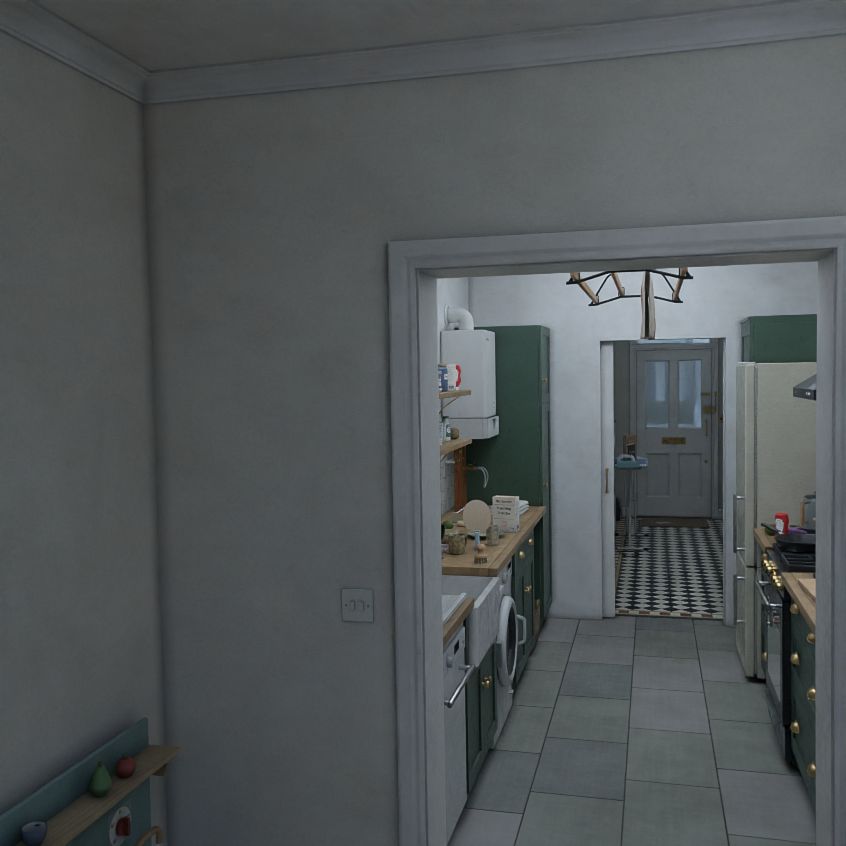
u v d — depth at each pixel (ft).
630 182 7.033
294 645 7.943
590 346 21.409
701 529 33.741
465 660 11.902
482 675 12.971
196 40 7.043
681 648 19.416
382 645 7.746
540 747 14.430
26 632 6.490
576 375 21.527
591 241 7.063
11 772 6.347
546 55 7.090
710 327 20.737
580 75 7.077
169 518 8.164
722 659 18.650
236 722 8.121
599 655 19.024
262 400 7.881
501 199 7.280
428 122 7.386
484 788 13.050
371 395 7.639
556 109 7.136
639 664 18.403
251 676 8.060
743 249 6.817
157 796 8.189
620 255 7.033
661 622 21.431
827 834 7.103
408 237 7.482
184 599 8.175
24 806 6.259
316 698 7.922
